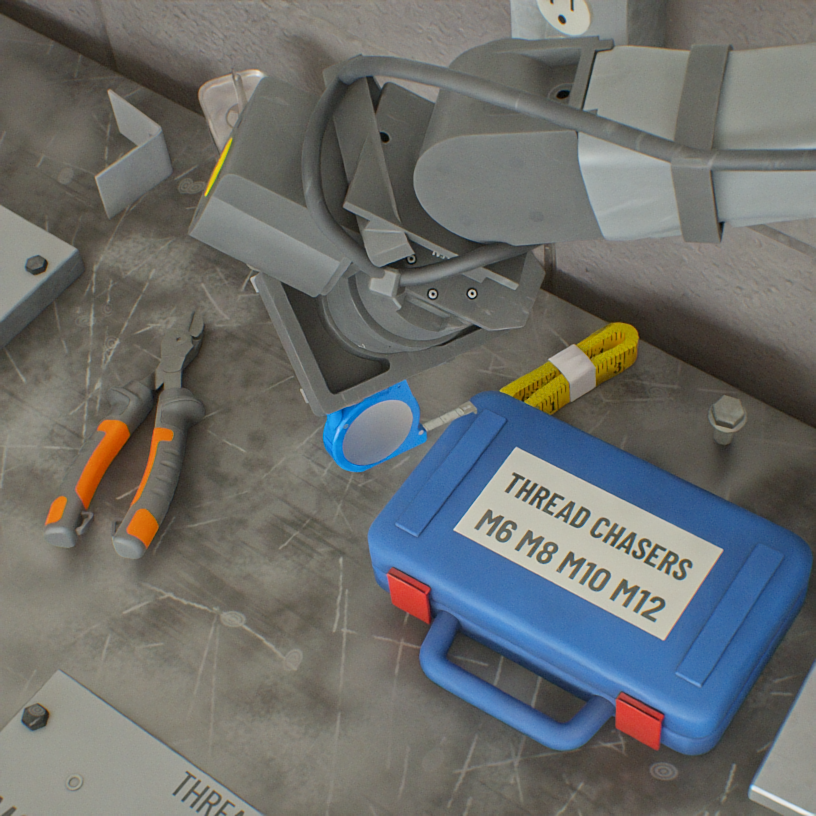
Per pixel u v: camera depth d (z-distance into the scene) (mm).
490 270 683
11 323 1142
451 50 1059
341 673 987
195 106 1301
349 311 761
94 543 1052
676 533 963
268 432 1089
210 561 1038
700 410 1072
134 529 1020
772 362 1076
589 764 942
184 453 1085
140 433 1097
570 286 1156
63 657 1008
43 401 1118
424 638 996
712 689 907
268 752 962
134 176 1200
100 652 1008
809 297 1011
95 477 1056
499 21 1012
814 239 973
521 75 653
